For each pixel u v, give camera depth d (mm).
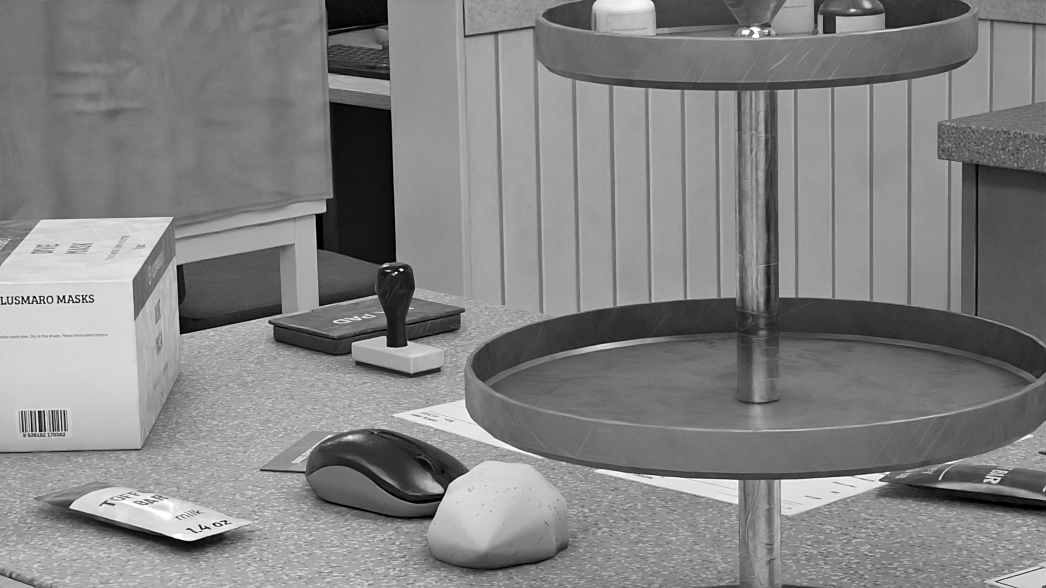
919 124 3798
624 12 1313
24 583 1548
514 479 1557
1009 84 3686
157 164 3747
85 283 1768
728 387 1395
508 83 3730
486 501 1540
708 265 4011
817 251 3957
